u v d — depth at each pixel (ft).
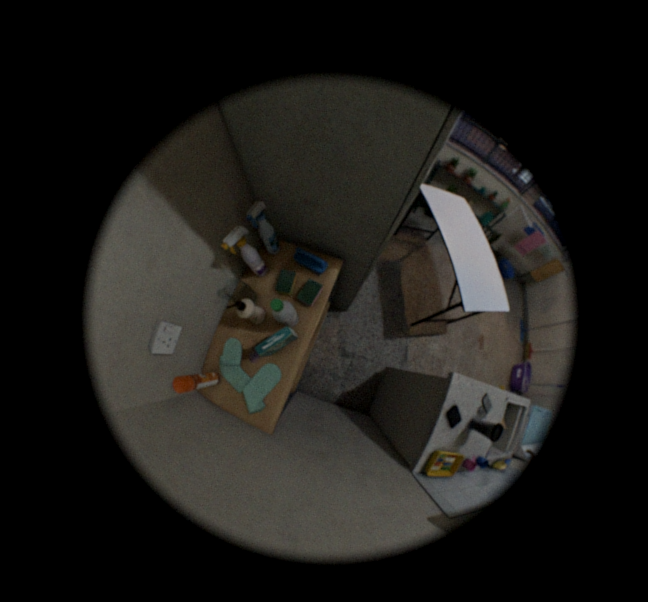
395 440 2.512
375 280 5.254
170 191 0.667
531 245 3.316
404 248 5.622
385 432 2.990
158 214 0.679
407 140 0.596
